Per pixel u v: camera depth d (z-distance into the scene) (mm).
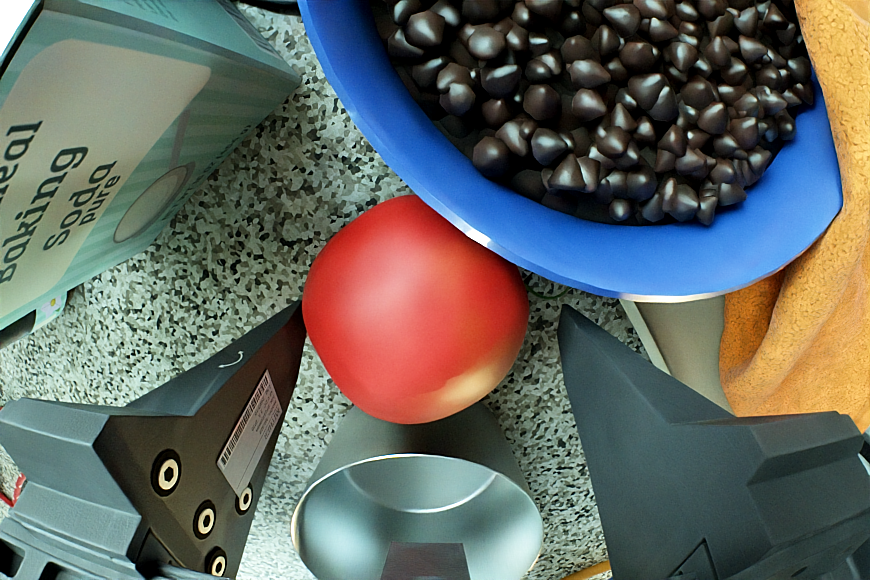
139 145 84
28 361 184
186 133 100
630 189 98
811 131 88
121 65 54
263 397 101
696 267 92
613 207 104
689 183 101
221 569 81
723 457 54
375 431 140
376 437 136
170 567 59
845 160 70
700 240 99
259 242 159
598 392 98
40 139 51
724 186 95
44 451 52
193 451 75
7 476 221
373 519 187
